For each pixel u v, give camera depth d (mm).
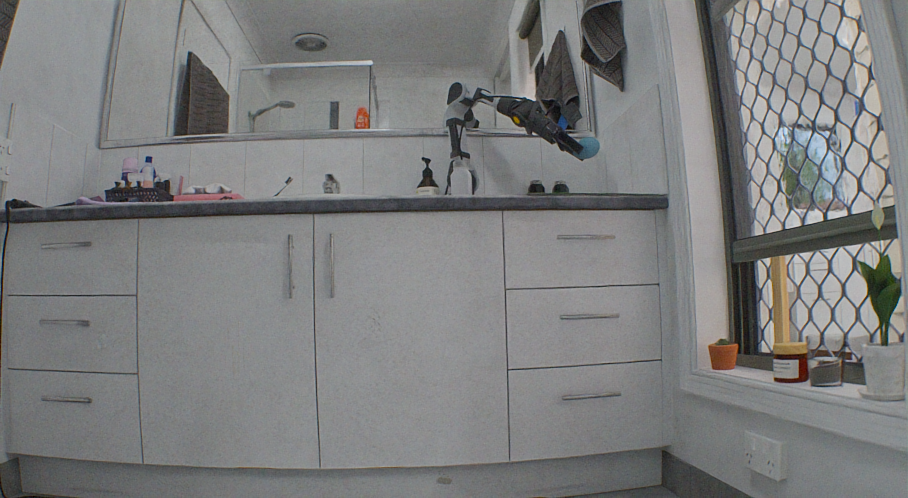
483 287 1314
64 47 1443
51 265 1205
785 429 879
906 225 608
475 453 1274
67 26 1446
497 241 1328
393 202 1286
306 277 1273
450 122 1727
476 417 1282
